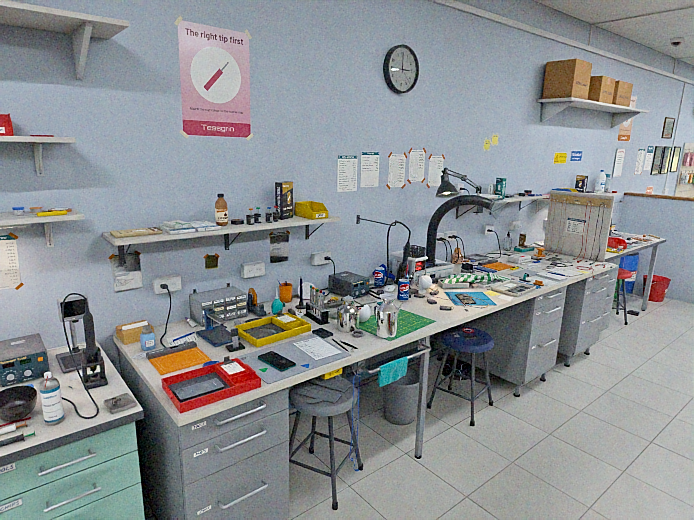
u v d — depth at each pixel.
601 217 3.570
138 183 2.007
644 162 5.691
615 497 2.232
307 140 2.513
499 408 2.968
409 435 2.670
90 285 1.967
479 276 3.048
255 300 2.364
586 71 3.763
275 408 1.731
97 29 1.655
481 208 3.298
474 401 3.043
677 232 5.119
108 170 1.922
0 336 1.799
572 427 2.784
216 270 2.326
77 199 1.871
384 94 2.795
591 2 3.571
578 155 4.542
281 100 2.364
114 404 1.524
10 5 1.392
